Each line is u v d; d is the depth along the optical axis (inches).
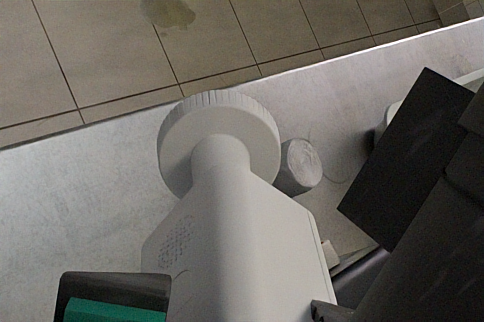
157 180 20.04
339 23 97.96
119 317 7.59
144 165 19.90
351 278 18.81
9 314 16.16
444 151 3.73
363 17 102.40
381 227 3.85
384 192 3.90
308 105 25.46
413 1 113.42
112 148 19.36
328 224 24.25
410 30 110.08
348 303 18.40
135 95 70.77
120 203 19.00
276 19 89.11
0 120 60.40
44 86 64.22
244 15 85.31
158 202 19.84
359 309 3.37
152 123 20.53
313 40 92.87
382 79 29.11
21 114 61.87
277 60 86.85
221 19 82.41
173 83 74.56
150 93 72.11
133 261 18.73
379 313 3.11
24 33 64.50
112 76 69.59
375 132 27.13
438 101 3.85
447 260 2.88
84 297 7.85
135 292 7.86
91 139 19.01
